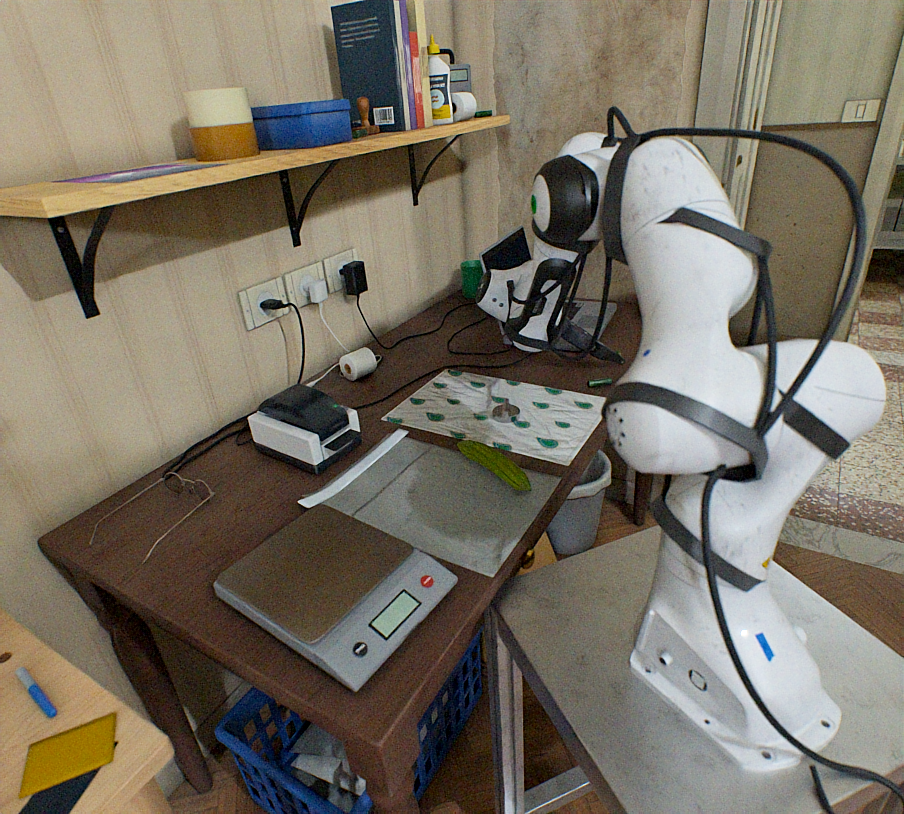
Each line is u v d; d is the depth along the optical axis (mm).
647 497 1865
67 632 1025
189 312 1106
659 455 508
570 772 1125
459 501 926
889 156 2423
